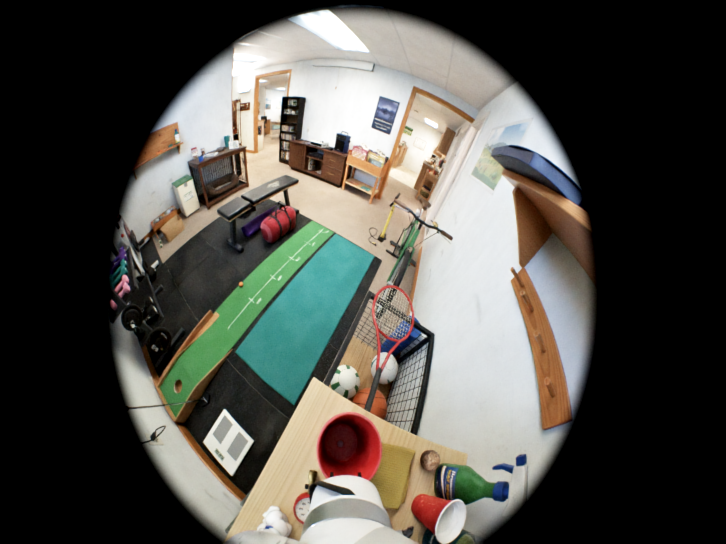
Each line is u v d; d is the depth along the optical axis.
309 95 2.195
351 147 2.724
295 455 0.228
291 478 0.201
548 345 0.190
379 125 2.241
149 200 0.960
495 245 0.567
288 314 1.324
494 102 0.762
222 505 0.337
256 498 0.157
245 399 0.882
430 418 0.546
